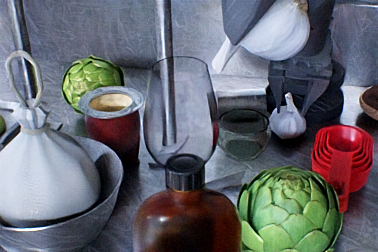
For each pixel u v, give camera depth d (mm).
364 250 665
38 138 639
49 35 1109
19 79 1070
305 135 880
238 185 768
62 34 1101
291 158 828
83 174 658
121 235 697
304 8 333
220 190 760
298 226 534
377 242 676
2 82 1061
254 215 561
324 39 778
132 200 754
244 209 564
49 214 636
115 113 752
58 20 1087
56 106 978
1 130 896
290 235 537
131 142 789
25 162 633
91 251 674
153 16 1037
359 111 939
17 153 641
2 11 1106
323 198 555
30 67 821
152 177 797
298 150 845
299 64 786
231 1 319
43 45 1124
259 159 828
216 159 831
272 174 591
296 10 327
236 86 1025
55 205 636
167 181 455
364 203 738
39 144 638
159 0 716
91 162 687
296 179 566
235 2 317
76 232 638
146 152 850
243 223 557
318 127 899
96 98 803
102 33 1080
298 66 784
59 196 637
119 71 927
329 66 783
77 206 651
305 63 787
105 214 664
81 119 938
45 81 1061
